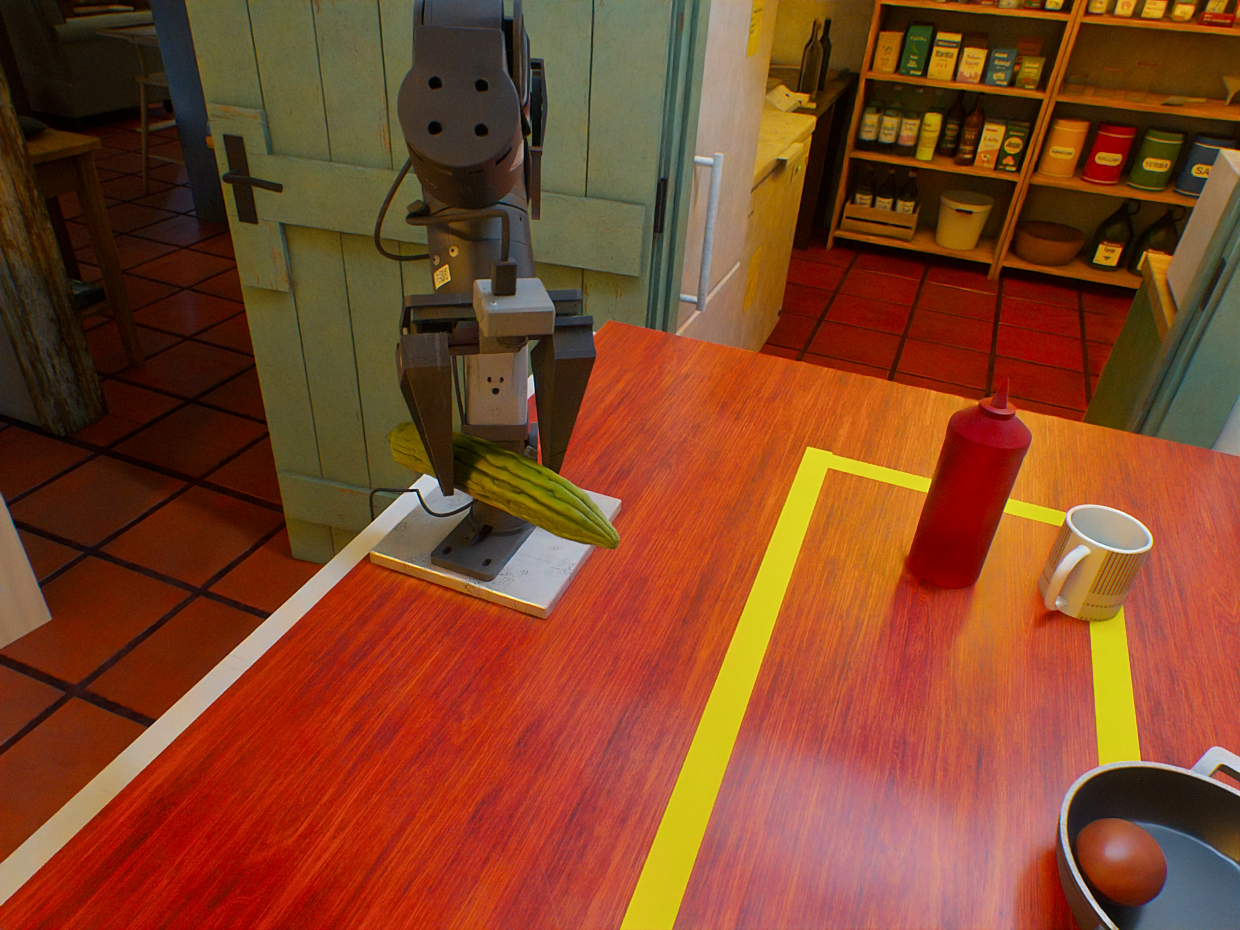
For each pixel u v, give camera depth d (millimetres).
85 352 2743
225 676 809
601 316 1730
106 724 1865
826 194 4838
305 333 1930
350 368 1950
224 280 3850
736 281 2491
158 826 678
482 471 534
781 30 4557
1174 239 4143
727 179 2105
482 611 894
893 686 842
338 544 2257
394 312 1844
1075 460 1210
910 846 700
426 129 433
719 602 926
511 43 610
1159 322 1744
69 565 2274
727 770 750
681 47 1496
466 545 939
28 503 2472
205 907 628
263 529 2434
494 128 436
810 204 4483
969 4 3956
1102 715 827
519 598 889
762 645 877
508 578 914
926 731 798
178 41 3974
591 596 923
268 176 1732
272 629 861
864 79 4177
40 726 1852
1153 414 1509
